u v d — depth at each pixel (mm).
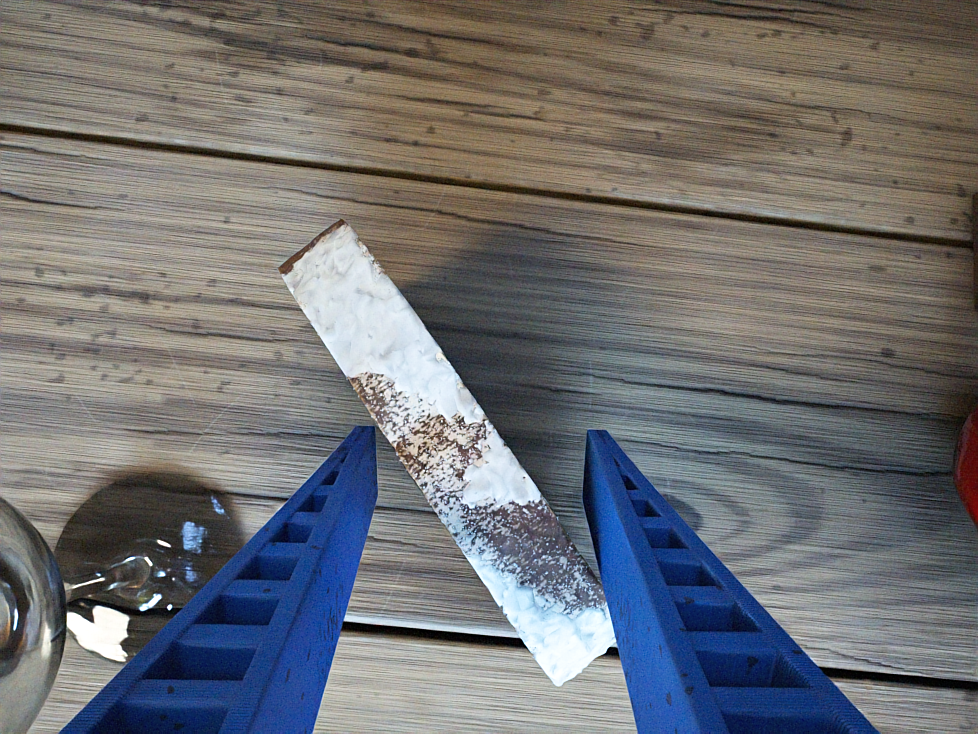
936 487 215
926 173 233
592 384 214
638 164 227
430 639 200
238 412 206
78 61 222
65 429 202
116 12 225
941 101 238
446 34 231
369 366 123
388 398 122
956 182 233
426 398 123
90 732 65
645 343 217
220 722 70
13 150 215
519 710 197
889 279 225
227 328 210
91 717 67
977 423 184
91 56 222
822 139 233
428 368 123
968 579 211
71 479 200
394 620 199
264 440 205
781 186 229
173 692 70
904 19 242
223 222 215
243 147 220
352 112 224
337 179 220
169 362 207
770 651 78
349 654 197
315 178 219
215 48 225
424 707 196
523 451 209
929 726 203
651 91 232
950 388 220
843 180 231
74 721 66
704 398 215
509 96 229
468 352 213
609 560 114
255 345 209
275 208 217
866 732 67
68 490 199
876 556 210
